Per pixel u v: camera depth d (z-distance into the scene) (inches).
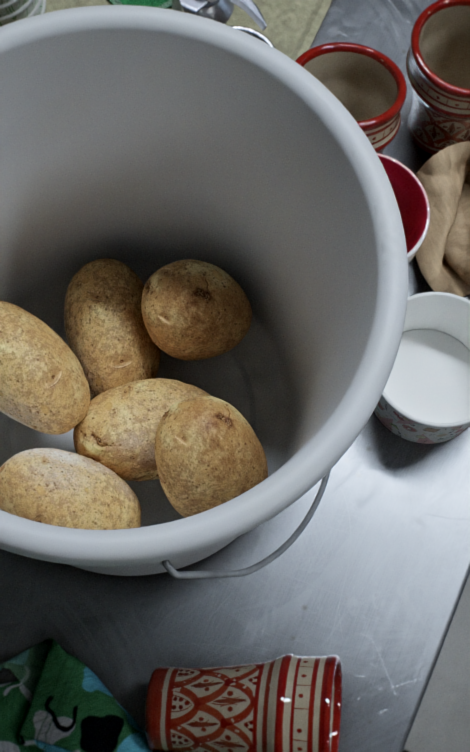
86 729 32.26
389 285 25.33
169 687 31.45
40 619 33.95
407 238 35.45
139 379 34.18
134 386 33.16
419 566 34.58
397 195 35.12
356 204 26.63
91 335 33.77
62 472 31.23
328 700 30.21
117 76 28.74
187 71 28.21
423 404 35.84
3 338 31.73
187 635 33.87
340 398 25.08
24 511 30.97
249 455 31.28
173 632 33.89
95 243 35.50
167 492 31.70
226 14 38.13
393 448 35.68
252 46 27.00
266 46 27.04
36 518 31.01
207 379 35.91
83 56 28.00
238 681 31.19
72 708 32.56
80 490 31.23
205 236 34.48
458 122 36.24
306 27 40.14
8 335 31.77
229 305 33.18
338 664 32.09
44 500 30.83
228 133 29.69
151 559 23.81
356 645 33.85
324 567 34.54
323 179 27.84
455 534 34.89
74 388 32.16
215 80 28.13
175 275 32.69
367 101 36.08
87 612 34.03
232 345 34.50
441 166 35.78
